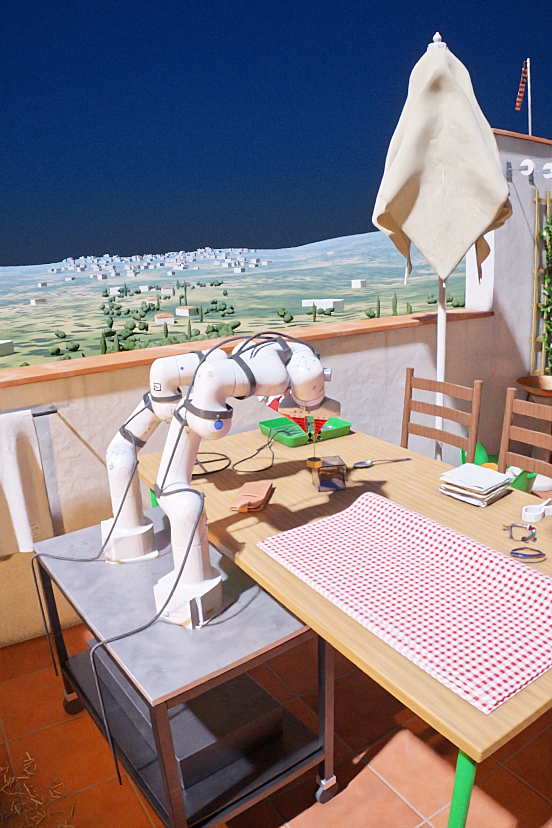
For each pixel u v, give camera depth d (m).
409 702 0.857
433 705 0.831
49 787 1.491
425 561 1.225
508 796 1.391
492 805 1.371
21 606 2.134
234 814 1.223
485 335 3.212
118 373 2.163
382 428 2.927
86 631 2.227
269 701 1.413
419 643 0.962
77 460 2.146
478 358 3.218
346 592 1.131
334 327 2.768
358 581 1.170
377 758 1.571
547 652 0.908
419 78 2.332
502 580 1.102
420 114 2.299
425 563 1.217
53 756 1.605
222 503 1.595
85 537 1.666
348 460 1.867
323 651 1.296
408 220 2.413
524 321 3.385
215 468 1.854
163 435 2.311
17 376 1.993
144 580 1.433
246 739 1.349
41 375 2.000
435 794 1.428
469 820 1.336
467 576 1.150
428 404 2.456
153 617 1.279
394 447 1.963
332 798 1.446
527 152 3.126
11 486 1.942
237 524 1.469
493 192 2.248
